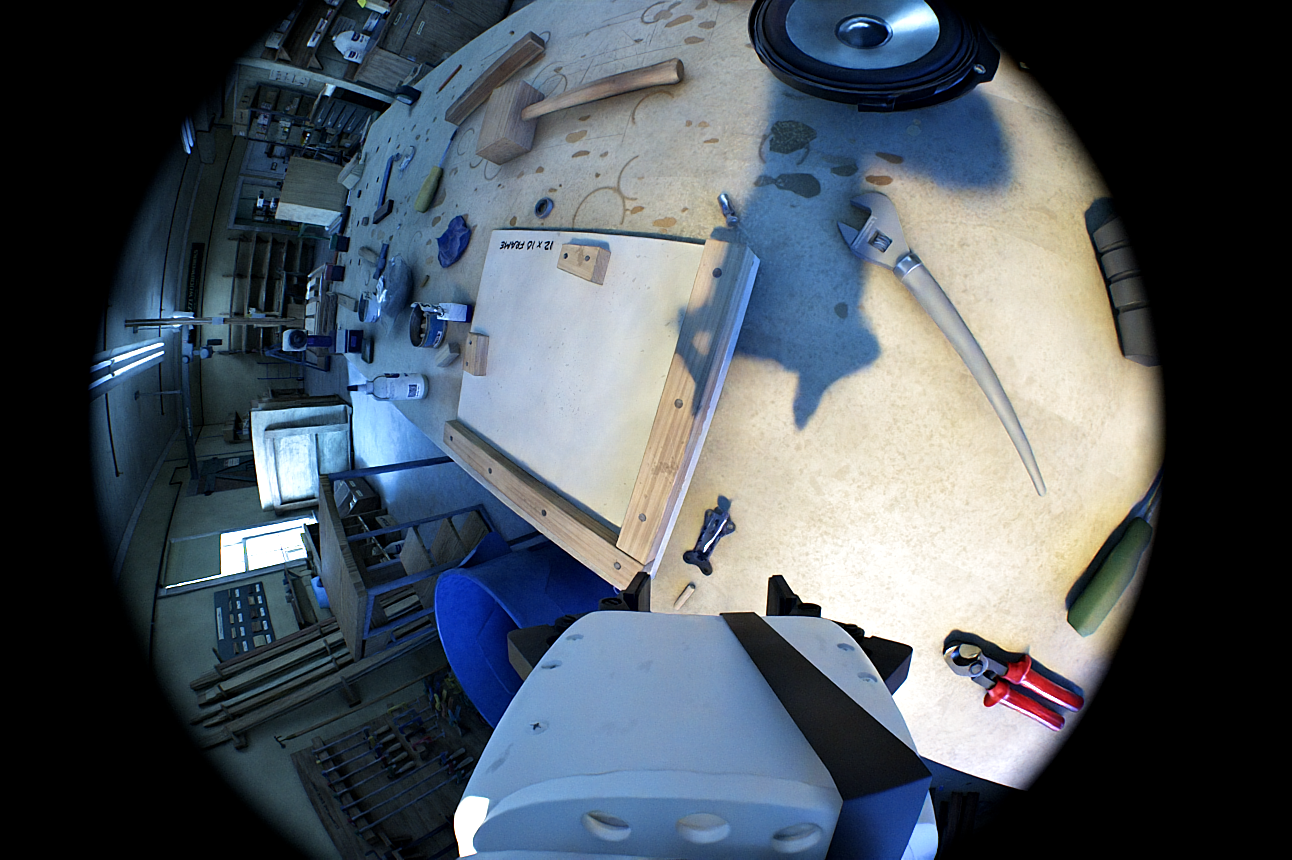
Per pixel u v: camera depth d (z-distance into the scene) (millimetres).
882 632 267
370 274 928
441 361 613
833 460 292
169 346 3745
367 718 1558
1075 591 156
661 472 346
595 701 68
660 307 358
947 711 220
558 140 443
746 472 340
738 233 320
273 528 3026
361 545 2782
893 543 263
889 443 263
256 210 6192
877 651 103
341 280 1156
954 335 205
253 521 2967
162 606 1360
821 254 279
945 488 236
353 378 3757
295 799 845
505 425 517
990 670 200
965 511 226
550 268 442
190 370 4486
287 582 2280
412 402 751
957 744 206
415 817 1068
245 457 4322
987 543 213
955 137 186
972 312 211
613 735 55
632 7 343
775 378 317
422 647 2292
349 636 1280
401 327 773
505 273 495
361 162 1104
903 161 220
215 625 1573
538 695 71
